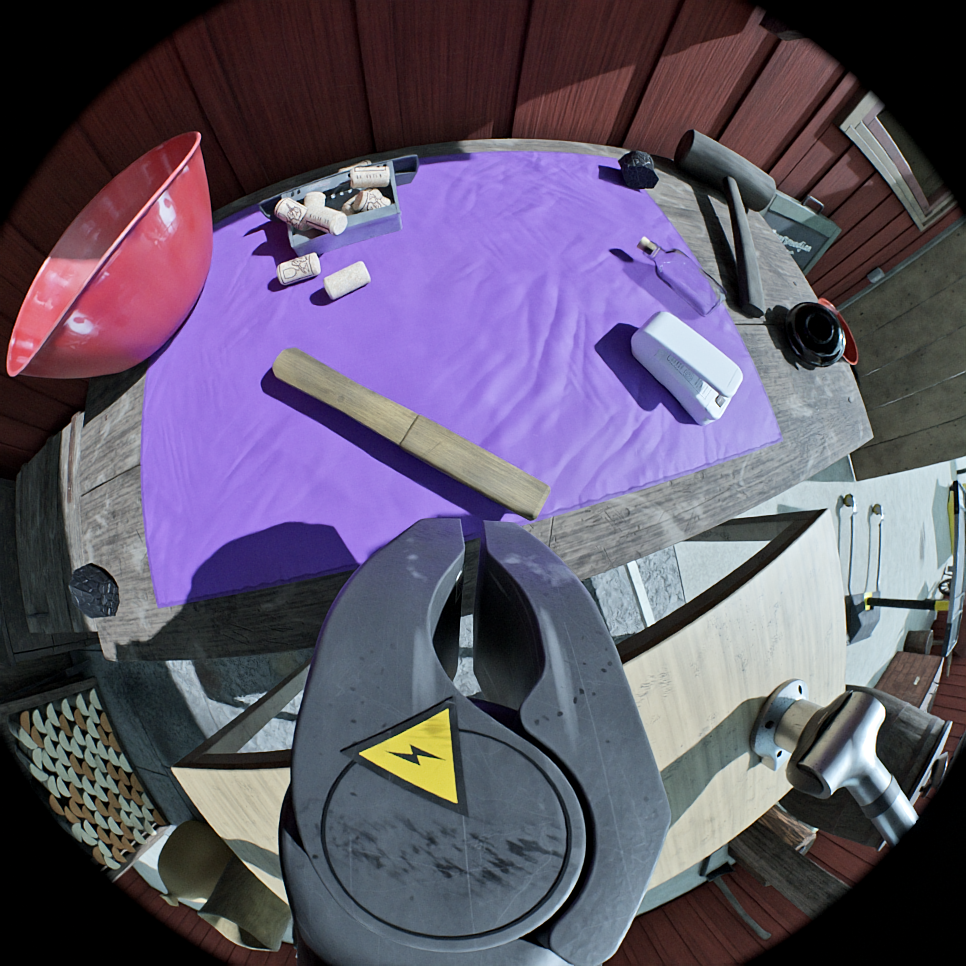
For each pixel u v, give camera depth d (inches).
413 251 10.46
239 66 3.90
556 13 4.65
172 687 32.43
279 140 9.27
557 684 2.24
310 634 8.39
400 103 9.66
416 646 2.46
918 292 18.54
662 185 12.92
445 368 9.79
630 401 10.10
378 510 9.00
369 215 9.44
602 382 10.12
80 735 17.24
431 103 10.09
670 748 9.22
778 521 14.18
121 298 4.99
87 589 6.21
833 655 10.25
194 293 8.44
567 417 9.83
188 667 33.59
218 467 8.77
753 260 10.97
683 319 10.92
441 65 7.79
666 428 10.07
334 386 8.26
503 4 4.27
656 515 9.70
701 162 11.65
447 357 9.85
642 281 11.05
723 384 8.40
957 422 17.77
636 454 9.83
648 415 10.08
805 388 11.35
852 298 34.53
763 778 8.97
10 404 8.89
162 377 9.02
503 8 4.53
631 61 7.31
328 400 8.27
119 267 4.23
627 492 9.62
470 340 10.00
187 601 7.98
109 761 20.58
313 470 9.02
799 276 13.11
